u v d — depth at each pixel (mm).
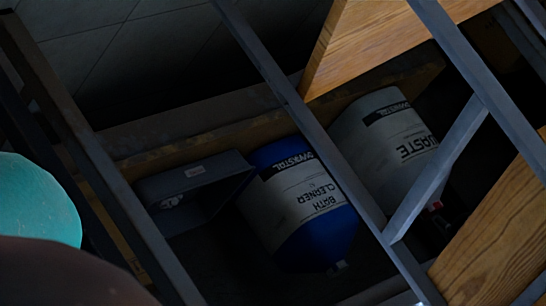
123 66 2978
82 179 2623
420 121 3246
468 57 1728
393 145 3162
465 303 2077
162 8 2844
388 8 2075
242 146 3003
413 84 3367
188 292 2307
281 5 3206
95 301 67
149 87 3164
